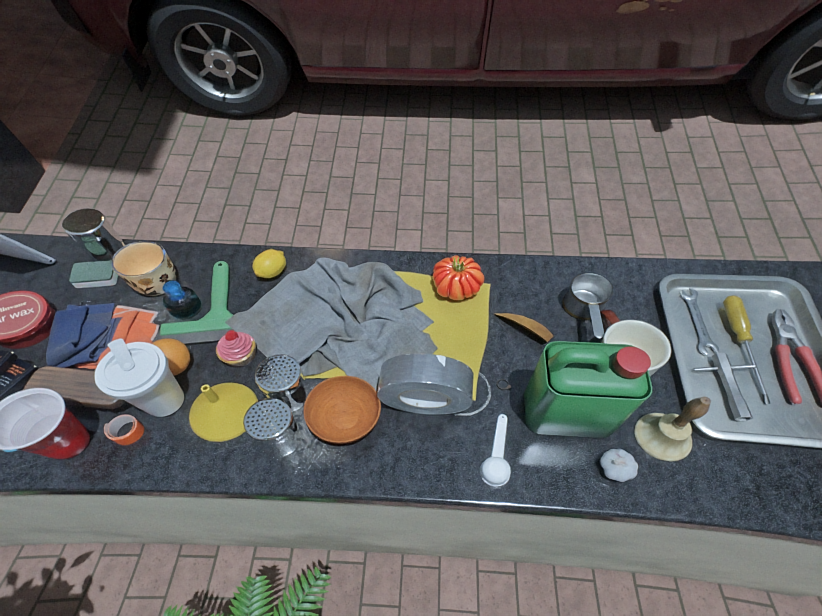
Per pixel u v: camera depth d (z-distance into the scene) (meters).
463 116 2.625
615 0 2.064
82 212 1.072
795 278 1.082
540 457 0.894
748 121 2.549
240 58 2.431
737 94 2.651
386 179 2.405
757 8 2.106
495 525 1.129
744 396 0.950
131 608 1.521
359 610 1.500
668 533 1.062
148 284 1.035
